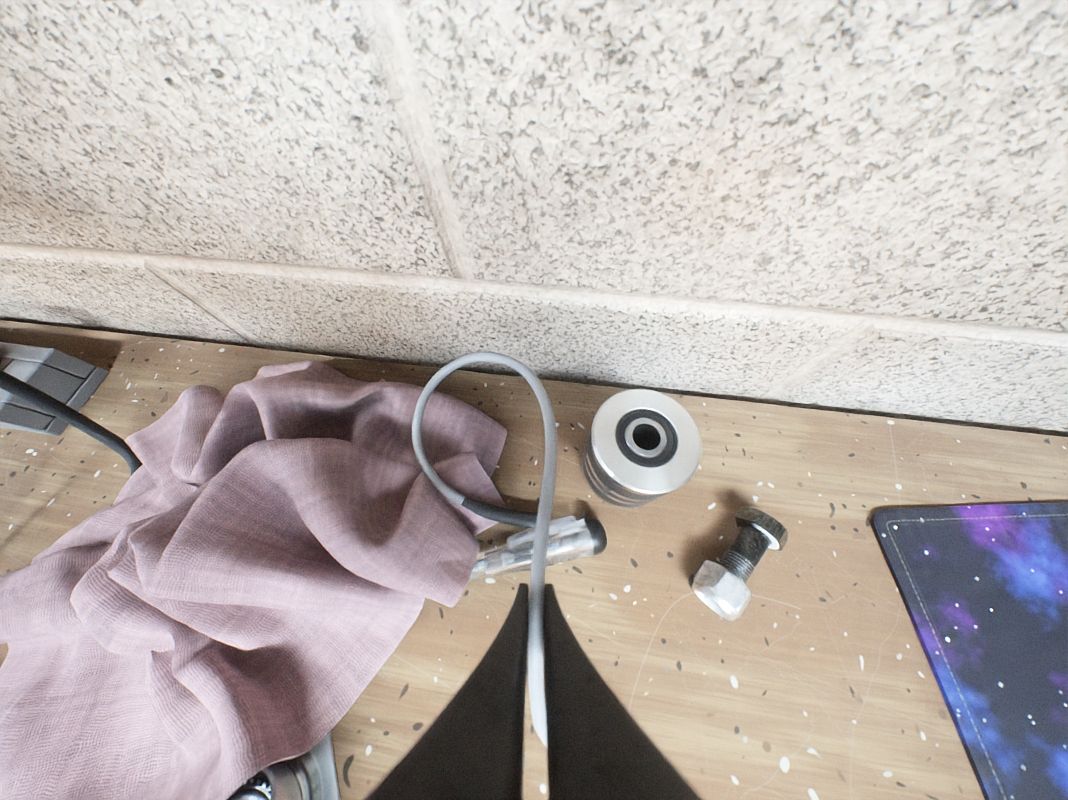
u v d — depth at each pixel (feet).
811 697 0.495
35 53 0.339
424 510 0.532
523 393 0.746
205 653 0.509
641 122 0.326
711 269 0.470
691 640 0.532
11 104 0.391
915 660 0.510
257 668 0.523
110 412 0.753
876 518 0.599
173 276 0.668
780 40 0.262
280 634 0.539
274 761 0.414
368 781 0.467
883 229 0.384
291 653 0.534
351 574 0.519
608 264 0.488
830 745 0.470
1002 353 0.532
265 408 0.550
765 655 0.520
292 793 0.419
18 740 0.457
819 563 0.576
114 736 0.487
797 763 0.462
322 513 0.483
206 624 0.500
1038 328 0.477
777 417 0.703
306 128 0.375
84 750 0.471
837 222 0.385
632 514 0.623
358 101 0.344
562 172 0.380
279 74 0.331
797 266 0.445
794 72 0.277
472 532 0.610
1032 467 0.639
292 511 0.561
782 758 0.465
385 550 0.466
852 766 0.459
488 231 0.466
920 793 0.444
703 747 0.474
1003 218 0.353
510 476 0.662
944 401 0.678
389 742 0.486
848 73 0.272
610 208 0.410
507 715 0.199
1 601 0.491
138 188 0.481
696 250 0.446
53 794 0.441
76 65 0.345
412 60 0.311
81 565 0.540
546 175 0.385
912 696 0.491
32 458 0.707
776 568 0.575
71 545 0.575
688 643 0.531
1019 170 0.312
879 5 0.238
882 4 0.237
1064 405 0.631
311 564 0.514
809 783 0.453
